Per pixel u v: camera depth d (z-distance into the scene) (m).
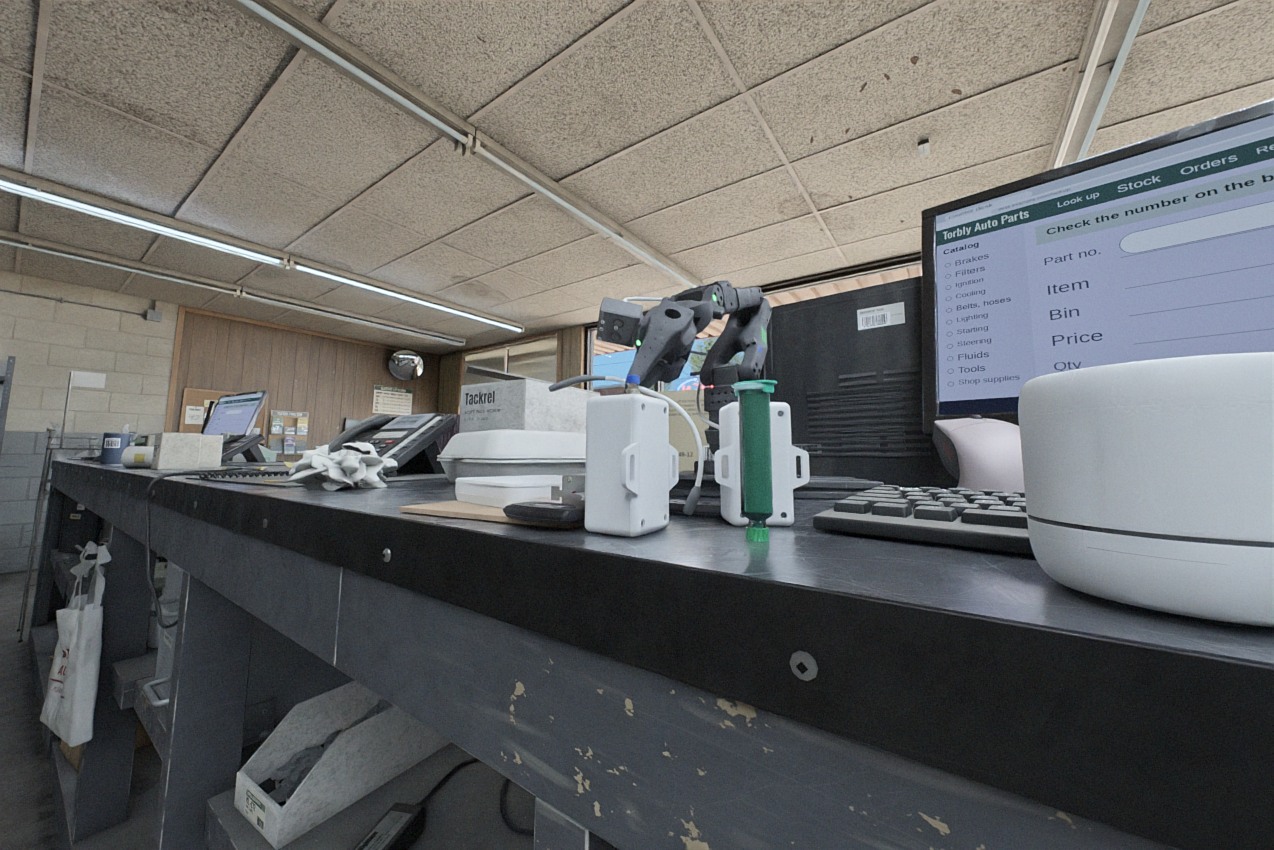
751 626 0.184
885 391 0.642
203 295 4.612
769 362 0.755
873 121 2.166
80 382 2.729
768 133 2.246
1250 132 0.417
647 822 0.210
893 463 0.628
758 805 0.182
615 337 0.473
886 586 0.175
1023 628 0.137
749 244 3.440
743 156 2.425
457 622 0.306
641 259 3.716
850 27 1.691
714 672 0.192
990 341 0.503
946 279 0.555
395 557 0.348
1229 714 0.113
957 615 0.146
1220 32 1.704
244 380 5.314
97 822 1.138
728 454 0.320
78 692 1.064
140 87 1.984
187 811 0.695
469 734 0.288
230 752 0.739
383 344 6.632
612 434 0.285
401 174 2.596
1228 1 1.587
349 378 6.239
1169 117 2.132
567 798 0.238
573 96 2.023
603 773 0.227
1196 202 0.427
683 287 4.333
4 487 3.940
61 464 2.199
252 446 2.168
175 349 4.852
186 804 0.695
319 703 0.804
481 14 1.645
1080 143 2.229
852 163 2.479
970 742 0.141
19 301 4.061
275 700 0.899
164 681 0.955
